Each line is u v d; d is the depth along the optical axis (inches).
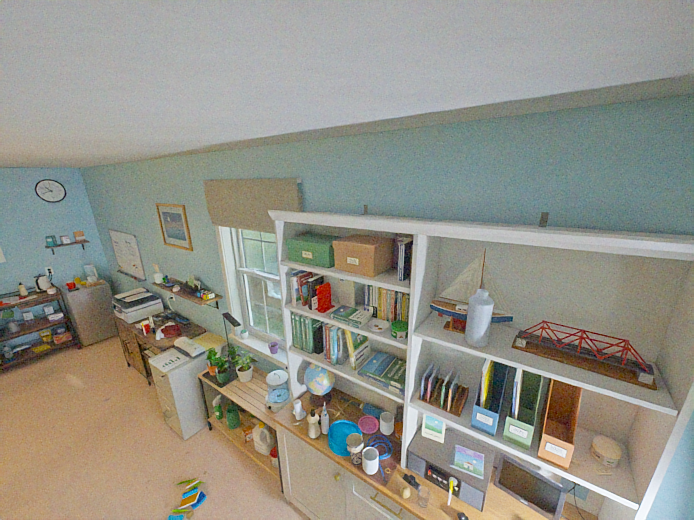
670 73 25.43
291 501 79.05
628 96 33.11
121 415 114.41
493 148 45.18
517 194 44.94
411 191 54.64
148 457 96.76
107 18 14.74
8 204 142.95
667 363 36.35
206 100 30.48
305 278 66.25
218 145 71.37
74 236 163.30
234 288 103.37
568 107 38.11
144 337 114.50
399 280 50.45
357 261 53.60
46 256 156.87
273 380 80.90
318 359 66.64
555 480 52.18
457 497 52.36
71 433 106.75
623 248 30.33
